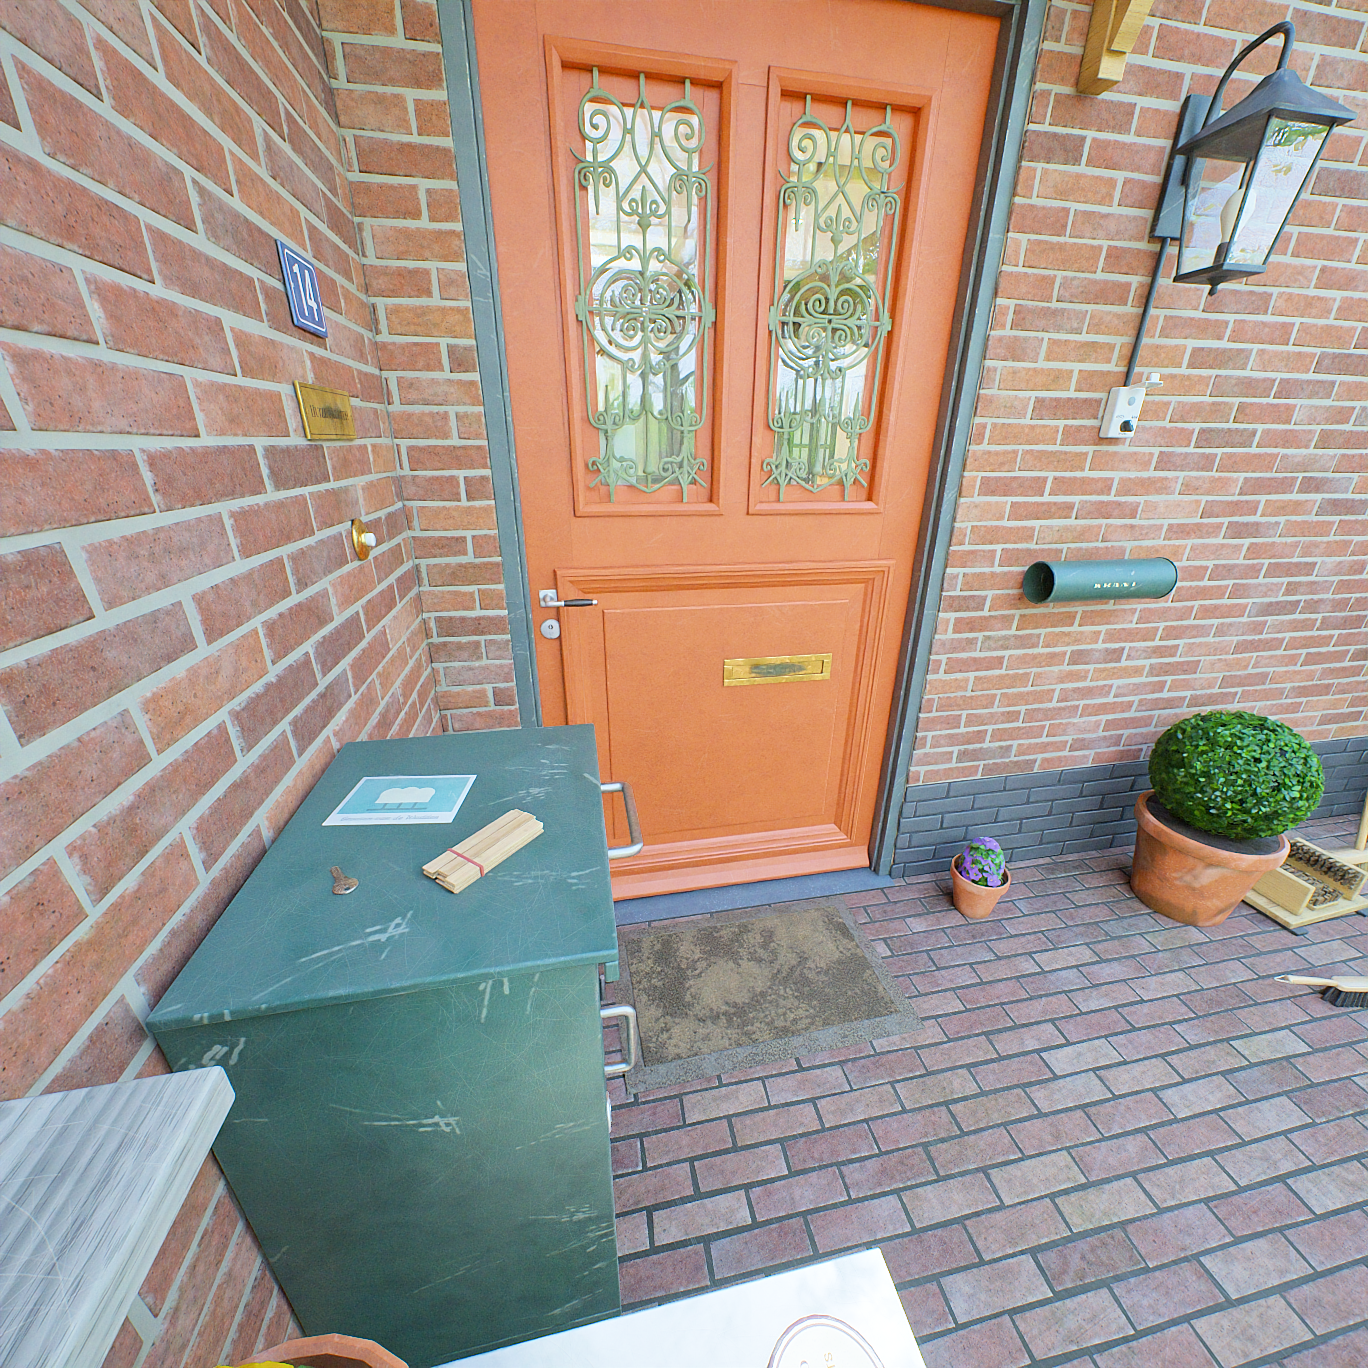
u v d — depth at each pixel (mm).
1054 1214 1173
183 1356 484
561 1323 762
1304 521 1820
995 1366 978
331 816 691
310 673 796
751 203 1290
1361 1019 1583
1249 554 1826
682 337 1371
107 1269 184
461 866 597
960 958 1757
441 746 854
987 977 1694
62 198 442
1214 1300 1058
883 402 1517
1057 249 1369
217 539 610
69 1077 400
